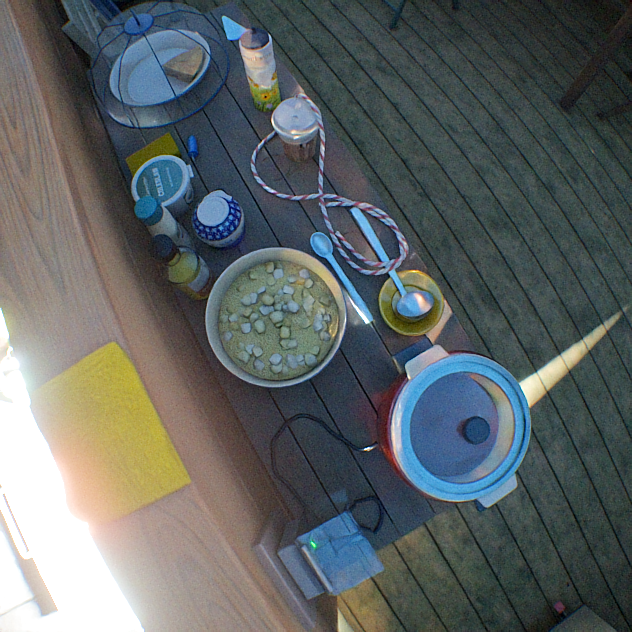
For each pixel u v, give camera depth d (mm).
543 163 1794
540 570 1445
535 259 1698
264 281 708
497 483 551
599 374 1604
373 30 1943
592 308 1660
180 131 843
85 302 370
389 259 788
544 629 1391
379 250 754
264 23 1951
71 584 862
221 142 850
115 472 326
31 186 395
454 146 1799
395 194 1746
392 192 1748
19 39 441
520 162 1792
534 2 2038
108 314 368
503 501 1507
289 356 682
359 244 794
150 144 815
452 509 1504
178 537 331
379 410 676
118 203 670
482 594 1431
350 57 1899
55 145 409
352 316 767
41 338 363
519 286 1675
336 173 822
